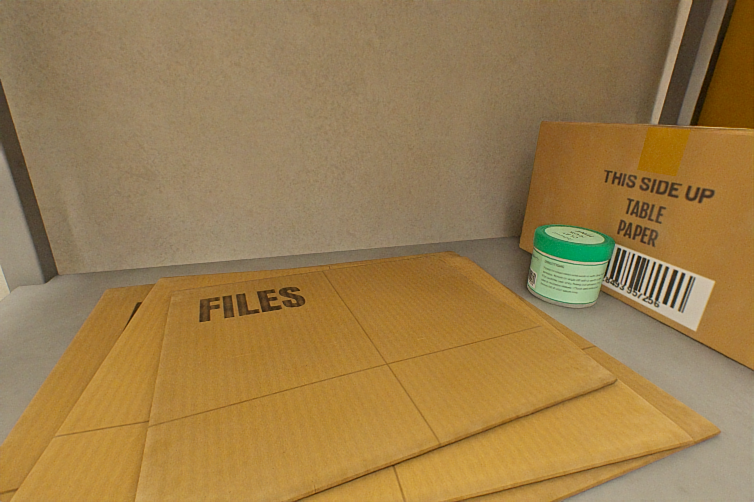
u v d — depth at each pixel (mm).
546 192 608
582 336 416
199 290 442
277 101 574
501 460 248
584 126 529
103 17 477
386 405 280
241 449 241
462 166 715
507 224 798
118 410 278
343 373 311
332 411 272
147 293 460
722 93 794
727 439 288
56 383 310
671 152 422
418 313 410
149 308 411
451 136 687
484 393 296
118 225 563
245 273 507
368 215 688
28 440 258
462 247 675
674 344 407
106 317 407
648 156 447
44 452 244
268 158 598
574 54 709
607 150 498
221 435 251
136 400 287
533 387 305
